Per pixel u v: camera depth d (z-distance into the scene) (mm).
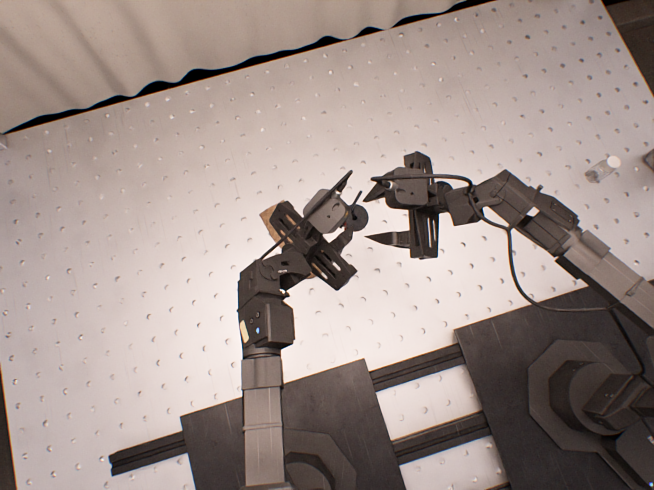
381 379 902
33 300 980
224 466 854
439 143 1059
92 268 996
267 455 474
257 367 512
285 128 1072
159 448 875
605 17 1137
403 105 1083
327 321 963
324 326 961
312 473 775
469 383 930
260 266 557
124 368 944
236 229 1014
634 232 1003
